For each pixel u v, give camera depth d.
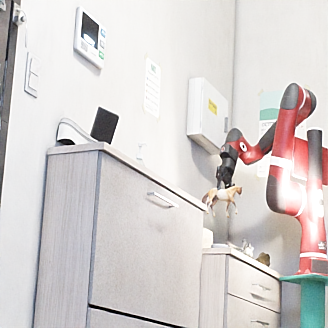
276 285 3.785
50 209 2.585
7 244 2.431
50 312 2.493
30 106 2.578
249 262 3.417
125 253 2.629
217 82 4.120
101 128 2.564
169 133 3.548
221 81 4.174
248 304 3.412
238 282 3.312
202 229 3.239
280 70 4.201
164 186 2.919
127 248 2.644
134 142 3.234
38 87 2.614
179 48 3.695
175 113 3.618
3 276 2.405
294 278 3.370
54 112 2.705
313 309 3.339
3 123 2.430
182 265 3.042
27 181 2.543
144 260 2.753
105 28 3.015
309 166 3.511
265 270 3.610
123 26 3.195
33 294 2.543
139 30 3.325
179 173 3.626
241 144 3.698
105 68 3.044
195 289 3.144
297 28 4.200
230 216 4.175
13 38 2.498
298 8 4.222
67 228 2.529
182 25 3.740
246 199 4.145
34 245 2.561
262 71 4.259
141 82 3.318
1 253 2.402
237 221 4.146
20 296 2.479
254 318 3.474
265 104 4.205
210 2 4.085
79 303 2.439
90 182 2.519
